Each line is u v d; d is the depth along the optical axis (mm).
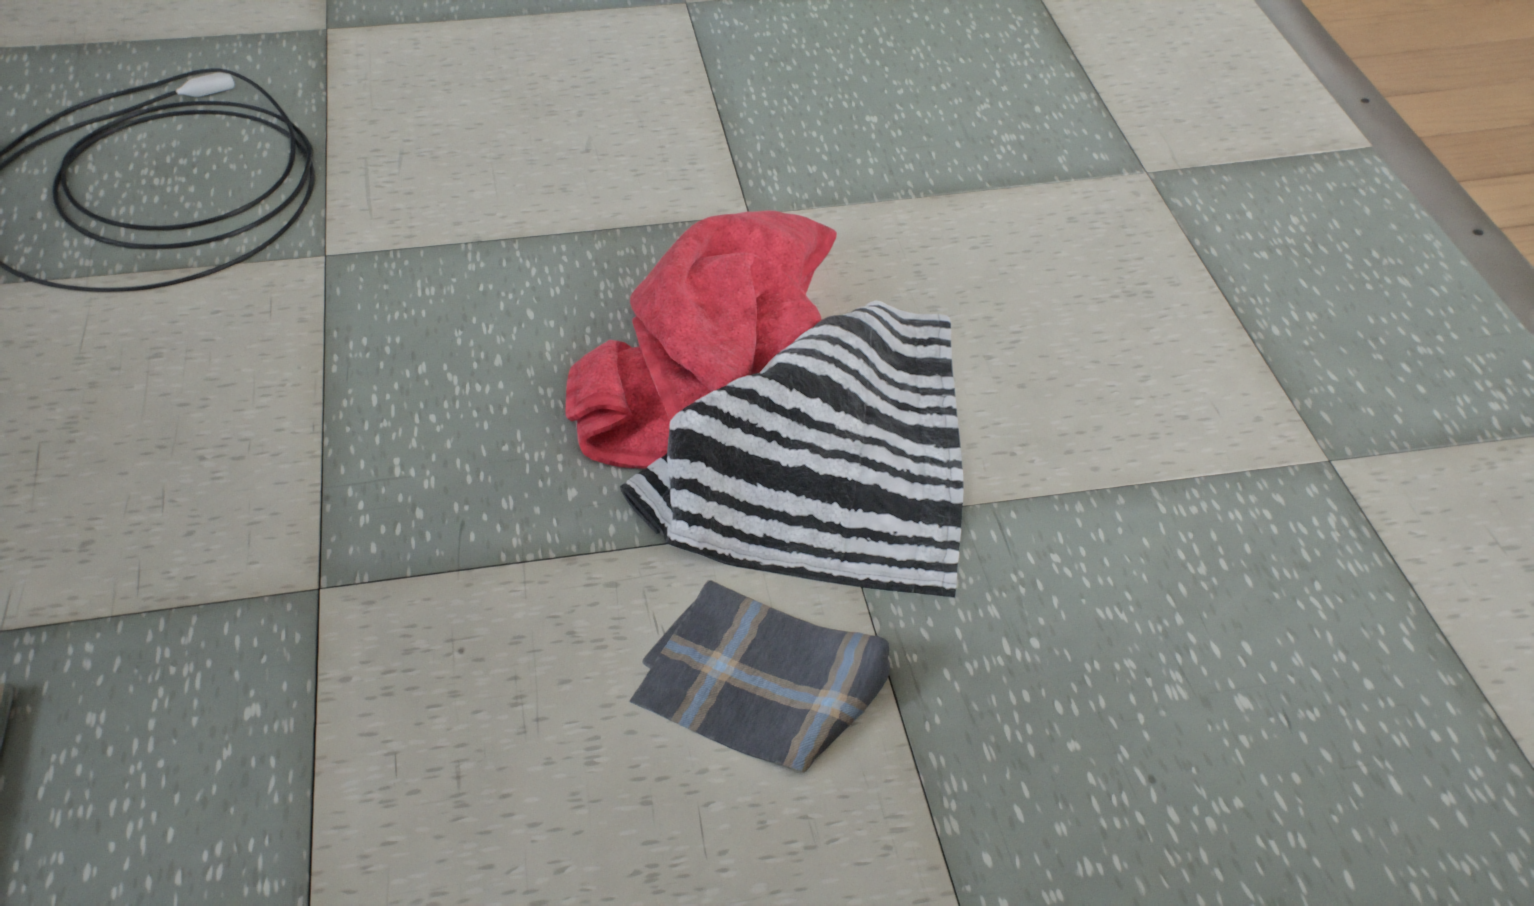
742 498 881
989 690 813
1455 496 917
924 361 991
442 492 910
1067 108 1207
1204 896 732
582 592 857
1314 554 883
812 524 882
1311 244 1086
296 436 942
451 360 993
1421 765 786
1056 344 1010
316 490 910
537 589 858
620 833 750
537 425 951
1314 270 1066
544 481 917
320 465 925
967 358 999
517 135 1175
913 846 747
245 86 1215
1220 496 915
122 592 855
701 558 875
